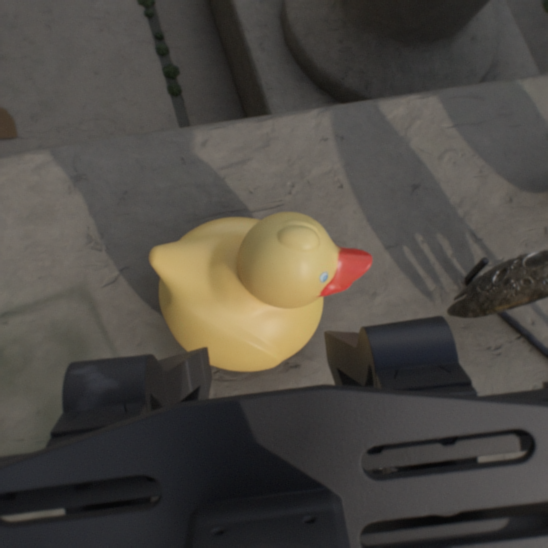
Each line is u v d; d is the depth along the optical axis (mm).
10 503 178
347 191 467
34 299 410
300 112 484
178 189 449
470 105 507
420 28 988
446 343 199
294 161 469
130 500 191
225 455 161
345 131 483
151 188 446
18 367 395
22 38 1138
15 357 397
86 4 1180
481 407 159
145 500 191
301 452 161
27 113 1093
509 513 181
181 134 463
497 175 490
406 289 449
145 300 420
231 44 1139
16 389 391
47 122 1092
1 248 418
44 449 162
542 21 1320
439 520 182
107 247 428
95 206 436
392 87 1038
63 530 163
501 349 444
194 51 1180
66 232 427
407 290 448
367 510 163
